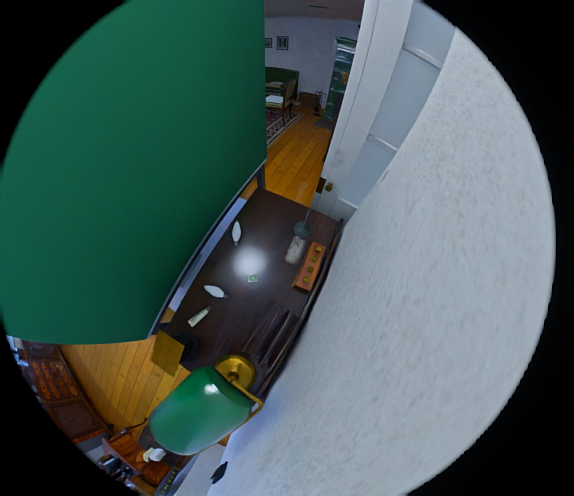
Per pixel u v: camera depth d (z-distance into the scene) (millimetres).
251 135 698
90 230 227
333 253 672
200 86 307
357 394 113
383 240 257
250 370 426
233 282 560
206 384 170
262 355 428
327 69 2209
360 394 110
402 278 159
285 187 1956
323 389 179
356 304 252
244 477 85
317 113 2869
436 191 132
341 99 2260
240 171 786
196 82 287
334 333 273
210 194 654
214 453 589
